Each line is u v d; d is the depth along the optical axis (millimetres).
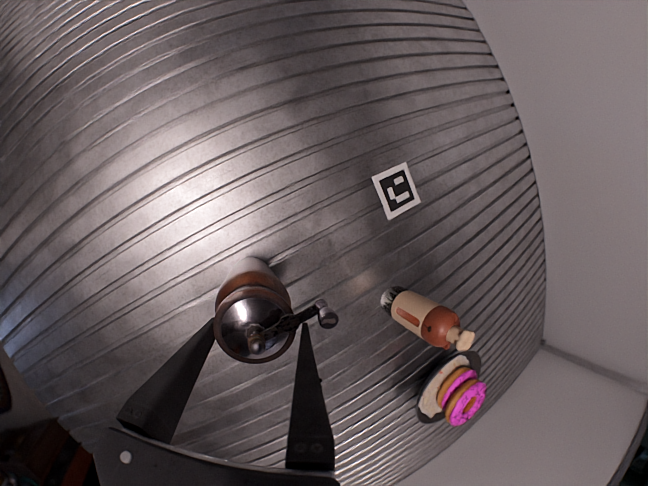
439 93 371
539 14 245
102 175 225
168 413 88
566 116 341
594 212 366
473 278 440
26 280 183
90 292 230
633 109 172
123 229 243
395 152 351
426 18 349
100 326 246
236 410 314
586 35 182
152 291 273
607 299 370
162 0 204
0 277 155
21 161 167
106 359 241
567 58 258
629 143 215
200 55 245
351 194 336
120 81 218
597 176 327
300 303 341
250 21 258
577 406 368
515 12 292
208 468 56
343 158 326
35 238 188
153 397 84
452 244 408
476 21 395
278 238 310
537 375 570
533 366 612
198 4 226
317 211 323
